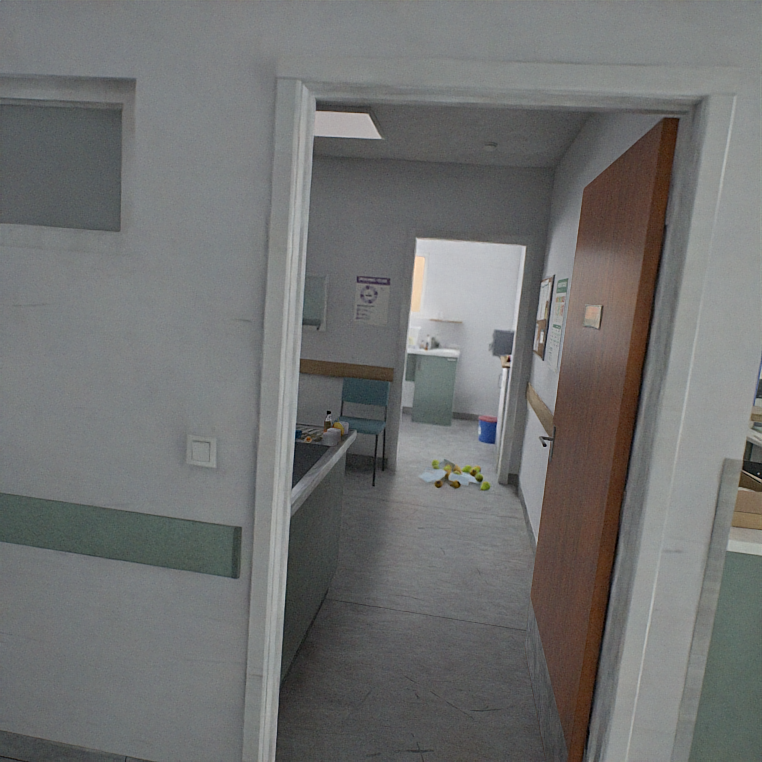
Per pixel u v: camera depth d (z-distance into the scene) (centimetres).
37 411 166.3
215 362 156.3
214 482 161.3
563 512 211.5
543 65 133.3
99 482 166.6
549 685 205.0
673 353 137.8
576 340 219.5
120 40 148.1
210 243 152.0
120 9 147.0
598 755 157.4
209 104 147.0
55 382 164.2
